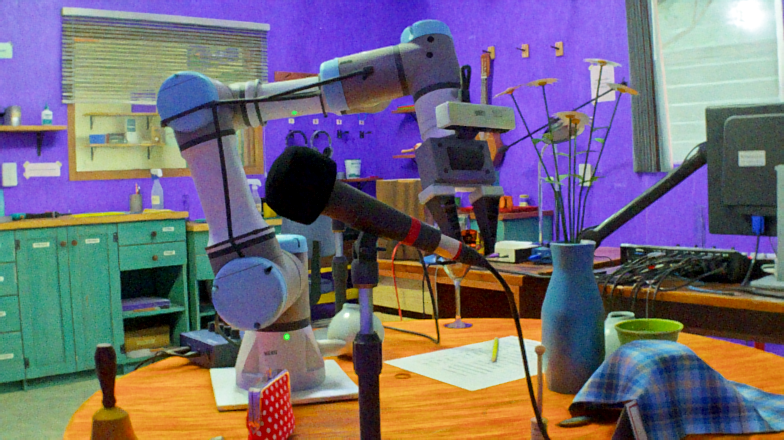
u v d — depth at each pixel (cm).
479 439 85.3
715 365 110.8
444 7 502.7
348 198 69.9
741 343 359.5
